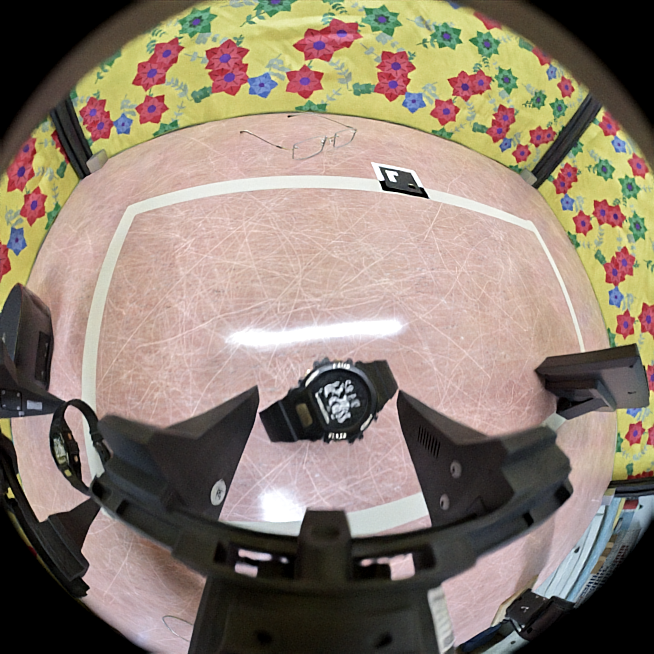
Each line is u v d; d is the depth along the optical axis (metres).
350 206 0.217
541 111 0.197
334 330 0.169
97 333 0.133
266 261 0.181
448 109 0.292
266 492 0.121
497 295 0.210
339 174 0.237
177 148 0.237
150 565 0.063
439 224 0.231
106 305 0.143
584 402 0.130
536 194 0.404
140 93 0.141
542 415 0.168
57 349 0.113
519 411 0.166
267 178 0.219
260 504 0.117
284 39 0.149
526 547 0.099
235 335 0.156
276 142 0.254
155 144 0.244
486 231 0.249
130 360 0.134
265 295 0.170
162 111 0.211
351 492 0.129
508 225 0.273
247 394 0.106
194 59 0.133
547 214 0.367
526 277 0.235
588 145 0.160
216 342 0.152
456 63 0.173
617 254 0.204
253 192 0.208
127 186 0.199
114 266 0.157
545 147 0.297
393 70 0.222
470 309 0.195
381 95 0.283
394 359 0.167
